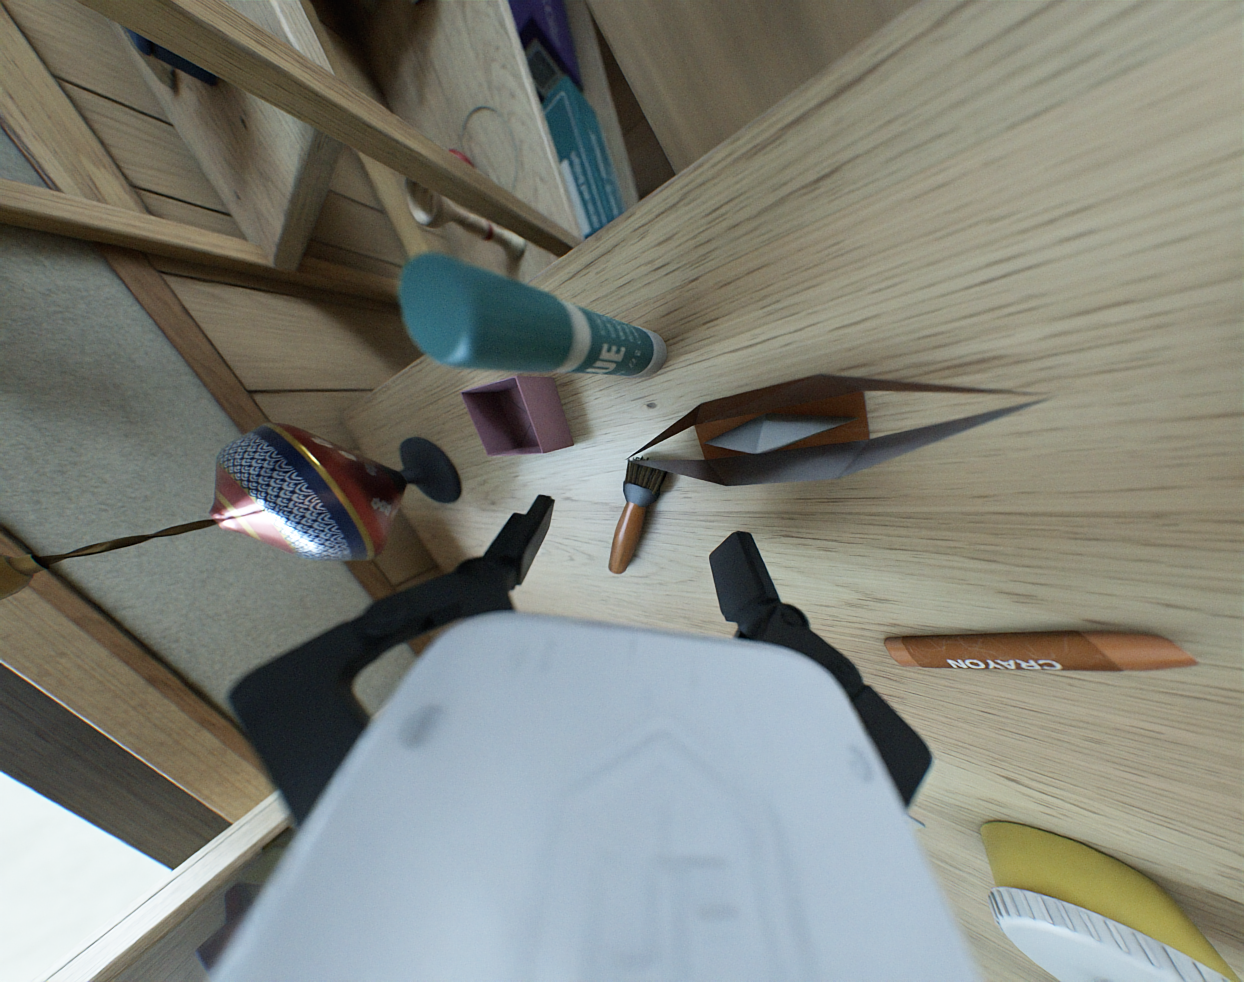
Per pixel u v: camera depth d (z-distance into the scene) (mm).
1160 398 77
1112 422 83
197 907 227
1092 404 83
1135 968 111
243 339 321
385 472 251
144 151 283
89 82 264
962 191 78
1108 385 81
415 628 78
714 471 139
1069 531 97
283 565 328
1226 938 129
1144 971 110
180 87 264
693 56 120
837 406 112
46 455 233
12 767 225
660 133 135
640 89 132
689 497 166
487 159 434
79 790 243
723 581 124
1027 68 67
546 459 213
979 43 68
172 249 280
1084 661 100
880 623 143
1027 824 153
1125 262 71
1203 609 90
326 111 200
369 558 238
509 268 498
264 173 259
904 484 113
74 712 226
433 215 356
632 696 55
